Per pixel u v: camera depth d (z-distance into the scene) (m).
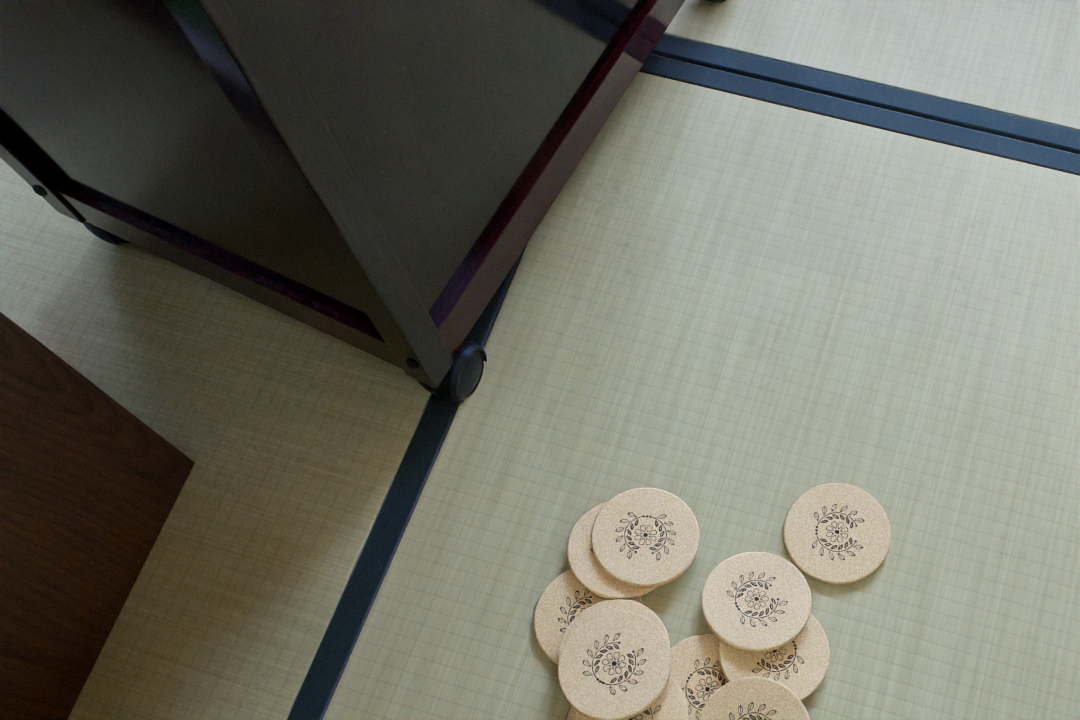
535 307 0.993
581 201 1.034
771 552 0.909
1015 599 0.893
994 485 0.929
